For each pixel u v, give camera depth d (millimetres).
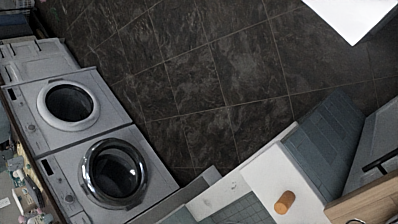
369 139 658
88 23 2423
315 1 446
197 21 1530
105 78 2475
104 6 2161
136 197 1814
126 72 2208
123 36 2095
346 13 411
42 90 2044
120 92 2358
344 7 410
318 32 1042
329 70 1057
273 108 1336
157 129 2126
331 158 603
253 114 1442
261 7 1207
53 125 1928
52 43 2720
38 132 1859
